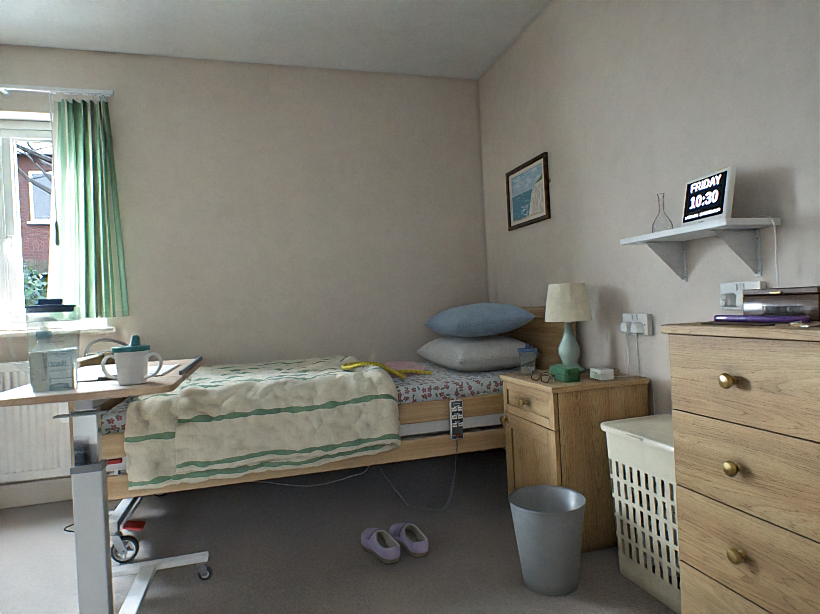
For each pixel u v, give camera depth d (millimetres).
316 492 2775
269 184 3166
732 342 1183
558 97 2634
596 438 1998
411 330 3402
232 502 2690
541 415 2055
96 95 2915
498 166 3315
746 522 1171
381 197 3356
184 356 3027
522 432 2197
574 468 1971
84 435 1272
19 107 2814
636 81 2099
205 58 3064
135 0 2471
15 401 1197
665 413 2036
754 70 1608
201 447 1993
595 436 1997
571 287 2252
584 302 2260
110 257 2884
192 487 2064
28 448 2734
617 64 2202
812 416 1018
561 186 2647
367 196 3331
